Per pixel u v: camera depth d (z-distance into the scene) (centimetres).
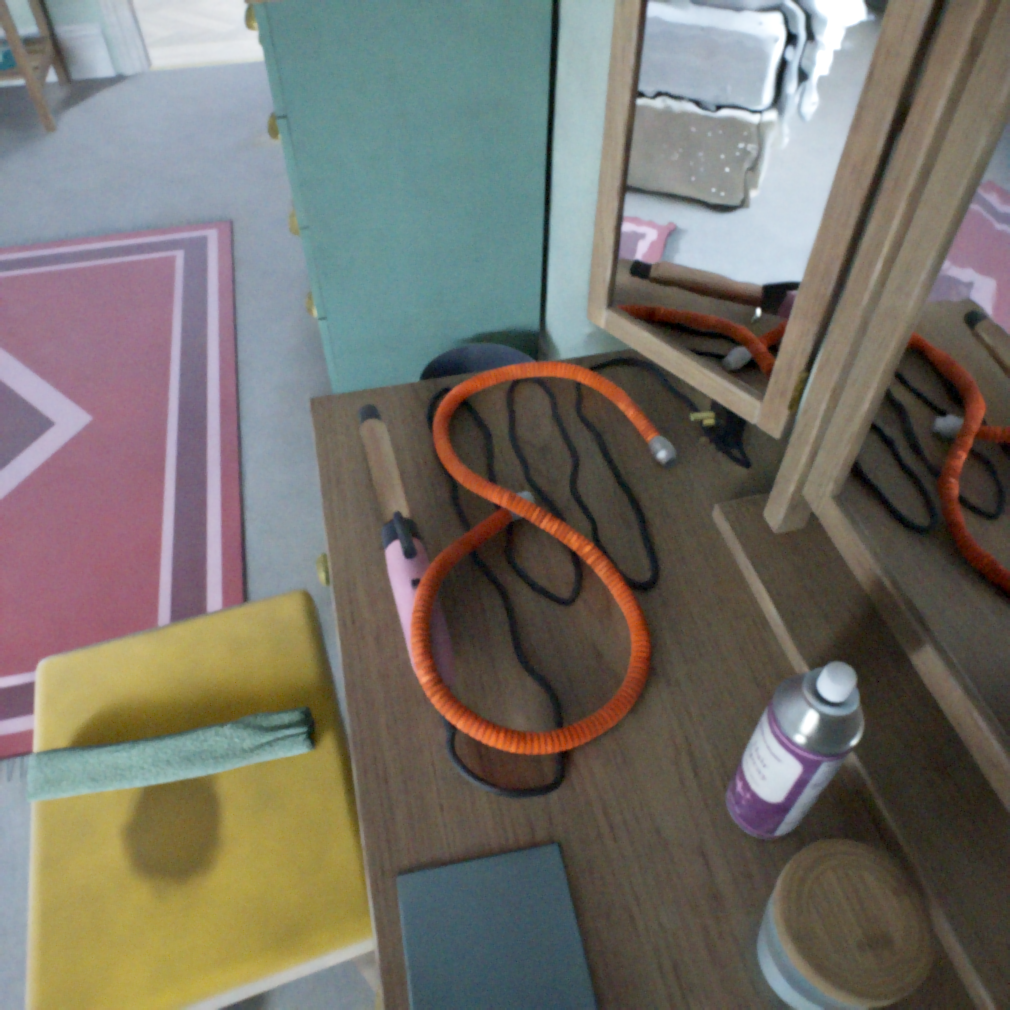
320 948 78.6
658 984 49.8
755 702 62.3
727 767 58.9
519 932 51.4
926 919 43.4
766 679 63.6
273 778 89.2
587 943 51.3
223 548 168.0
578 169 138.3
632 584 69.0
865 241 51.9
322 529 172.1
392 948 51.1
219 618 102.9
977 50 41.9
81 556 166.7
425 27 128.1
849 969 41.8
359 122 136.3
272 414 195.8
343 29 125.6
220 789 88.4
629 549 72.1
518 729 60.8
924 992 49.5
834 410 60.4
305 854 83.8
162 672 97.8
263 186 269.5
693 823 56.2
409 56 130.6
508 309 171.2
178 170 276.9
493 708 62.0
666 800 57.3
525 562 71.2
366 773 58.6
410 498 76.2
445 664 60.8
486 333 174.4
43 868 83.0
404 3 125.0
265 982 78.3
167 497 177.4
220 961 77.4
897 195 48.3
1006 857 53.0
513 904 52.4
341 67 129.5
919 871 52.4
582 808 56.9
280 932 79.0
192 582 162.3
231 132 295.9
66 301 225.7
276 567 165.5
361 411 79.1
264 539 170.3
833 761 46.0
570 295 156.5
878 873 44.9
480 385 84.3
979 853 53.1
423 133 140.1
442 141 141.9
